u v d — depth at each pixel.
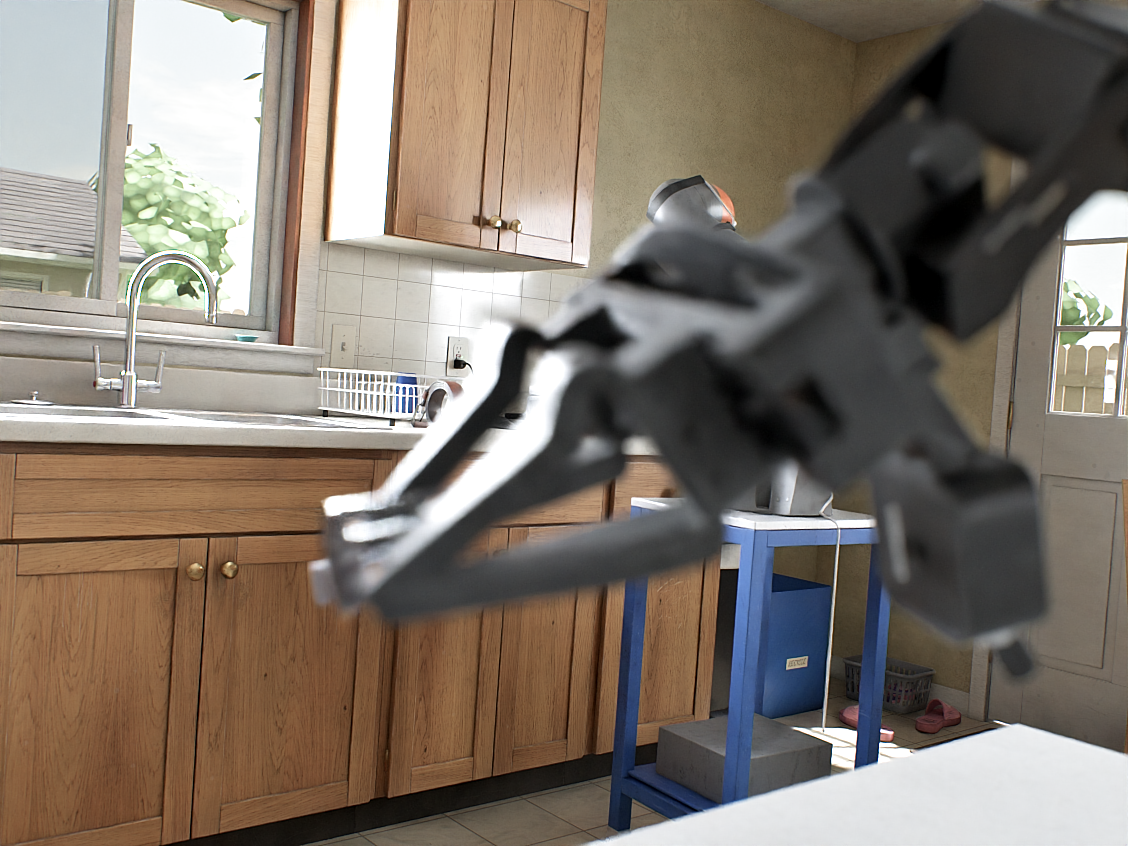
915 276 0.284
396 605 0.251
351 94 2.836
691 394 0.233
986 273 0.277
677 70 3.709
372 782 2.445
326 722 2.349
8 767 1.954
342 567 0.282
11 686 1.949
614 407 0.310
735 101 3.896
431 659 2.508
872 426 0.213
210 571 2.158
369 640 2.394
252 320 2.929
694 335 0.231
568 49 3.000
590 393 0.229
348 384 2.974
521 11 2.884
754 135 3.970
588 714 2.840
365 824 2.528
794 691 3.712
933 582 0.300
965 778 0.826
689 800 2.248
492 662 2.610
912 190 0.272
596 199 3.520
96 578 2.029
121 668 2.068
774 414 0.238
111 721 2.063
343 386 2.965
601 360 0.228
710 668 3.095
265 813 2.266
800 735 2.401
